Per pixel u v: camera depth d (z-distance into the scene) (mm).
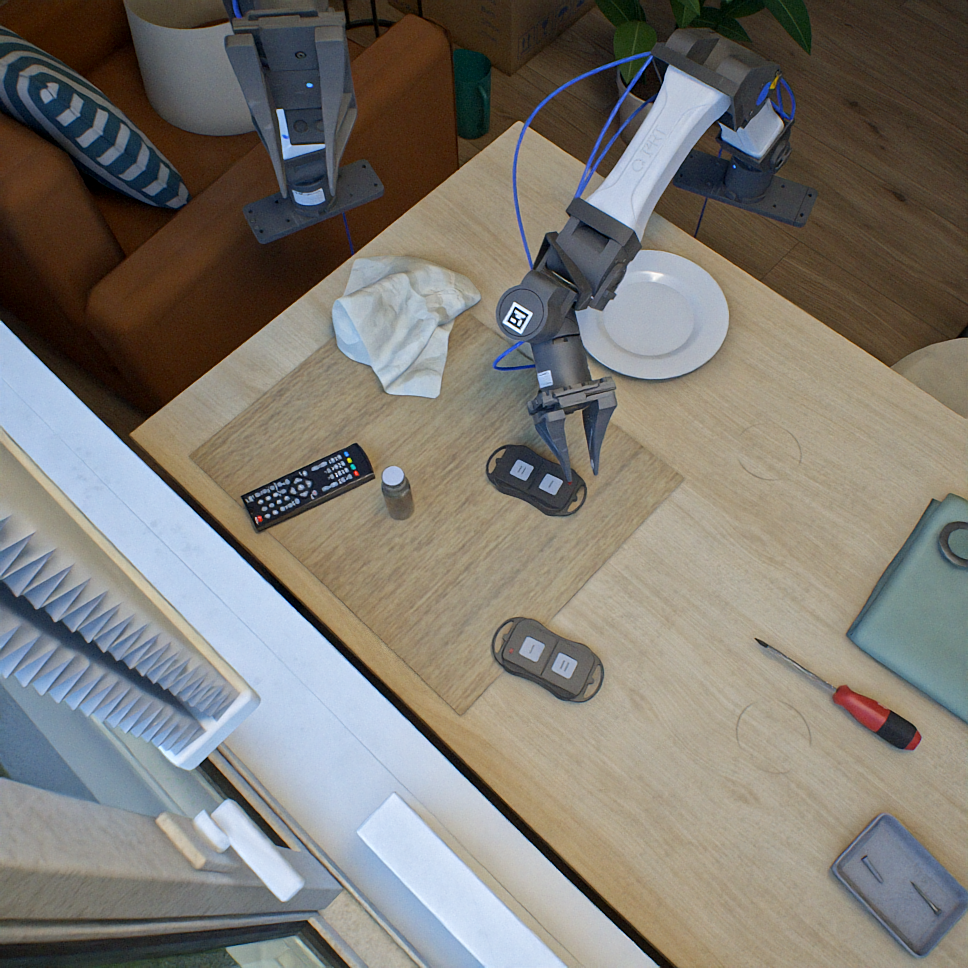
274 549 1118
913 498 1132
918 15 2580
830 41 2531
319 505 1138
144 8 1799
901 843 958
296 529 1125
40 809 302
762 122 1122
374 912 772
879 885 942
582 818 981
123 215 1733
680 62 915
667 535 1116
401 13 2603
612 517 1124
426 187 1942
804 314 1250
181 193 1674
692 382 1208
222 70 1692
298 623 923
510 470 1131
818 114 2412
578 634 1065
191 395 1213
